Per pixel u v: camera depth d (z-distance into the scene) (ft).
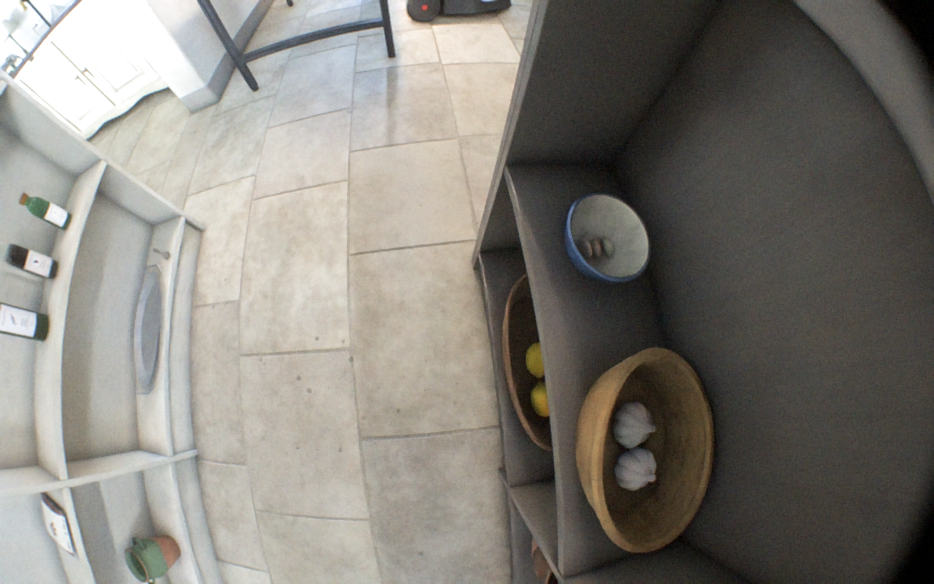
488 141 3.336
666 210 0.996
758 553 0.395
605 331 1.116
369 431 2.564
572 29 0.636
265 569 2.147
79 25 1.688
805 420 0.387
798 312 0.448
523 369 2.170
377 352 2.751
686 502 0.721
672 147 0.874
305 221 3.138
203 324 2.879
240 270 3.024
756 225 0.575
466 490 2.394
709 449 0.730
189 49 2.860
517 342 2.224
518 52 3.877
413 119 3.468
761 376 0.577
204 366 2.755
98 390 1.761
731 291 0.711
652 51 0.656
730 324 0.721
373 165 3.293
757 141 0.495
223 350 2.797
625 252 1.129
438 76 3.700
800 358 0.435
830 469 0.261
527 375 2.154
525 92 0.906
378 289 2.905
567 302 1.153
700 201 0.799
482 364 2.690
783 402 0.478
